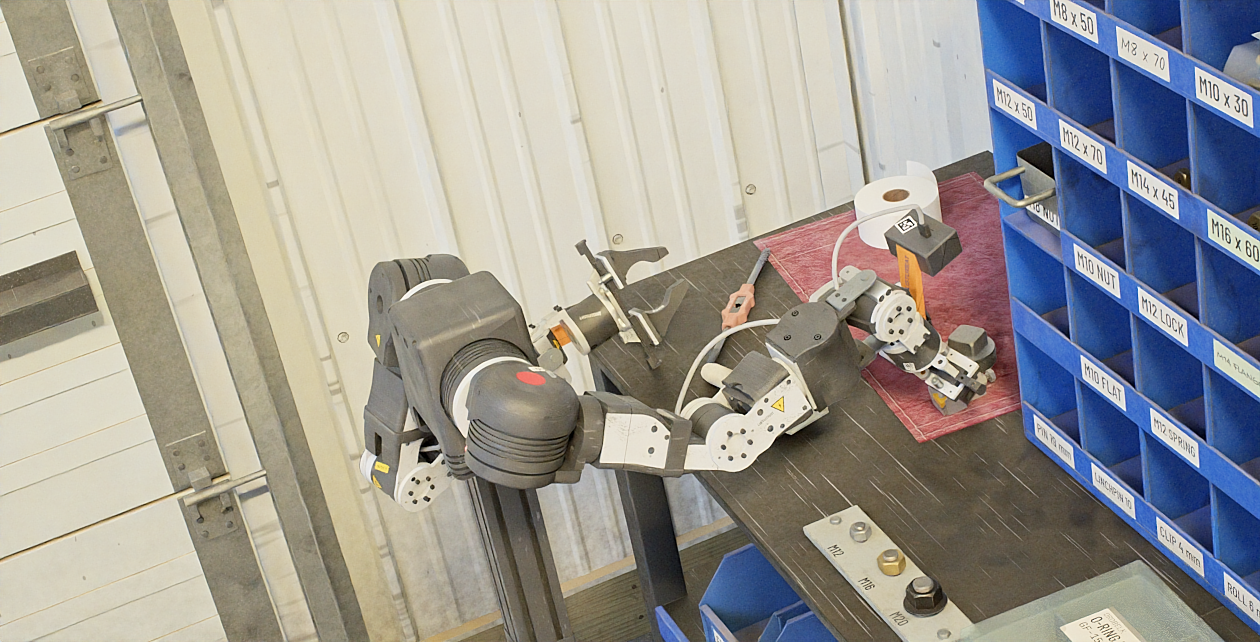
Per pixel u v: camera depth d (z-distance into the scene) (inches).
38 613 124.76
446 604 139.19
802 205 136.84
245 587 129.28
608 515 141.01
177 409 122.65
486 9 122.98
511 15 123.83
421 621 139.09
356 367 129.55
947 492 90.01
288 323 126.62
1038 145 85.45
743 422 86.36
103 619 126.71
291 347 127.35
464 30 123.11
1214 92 68.95
